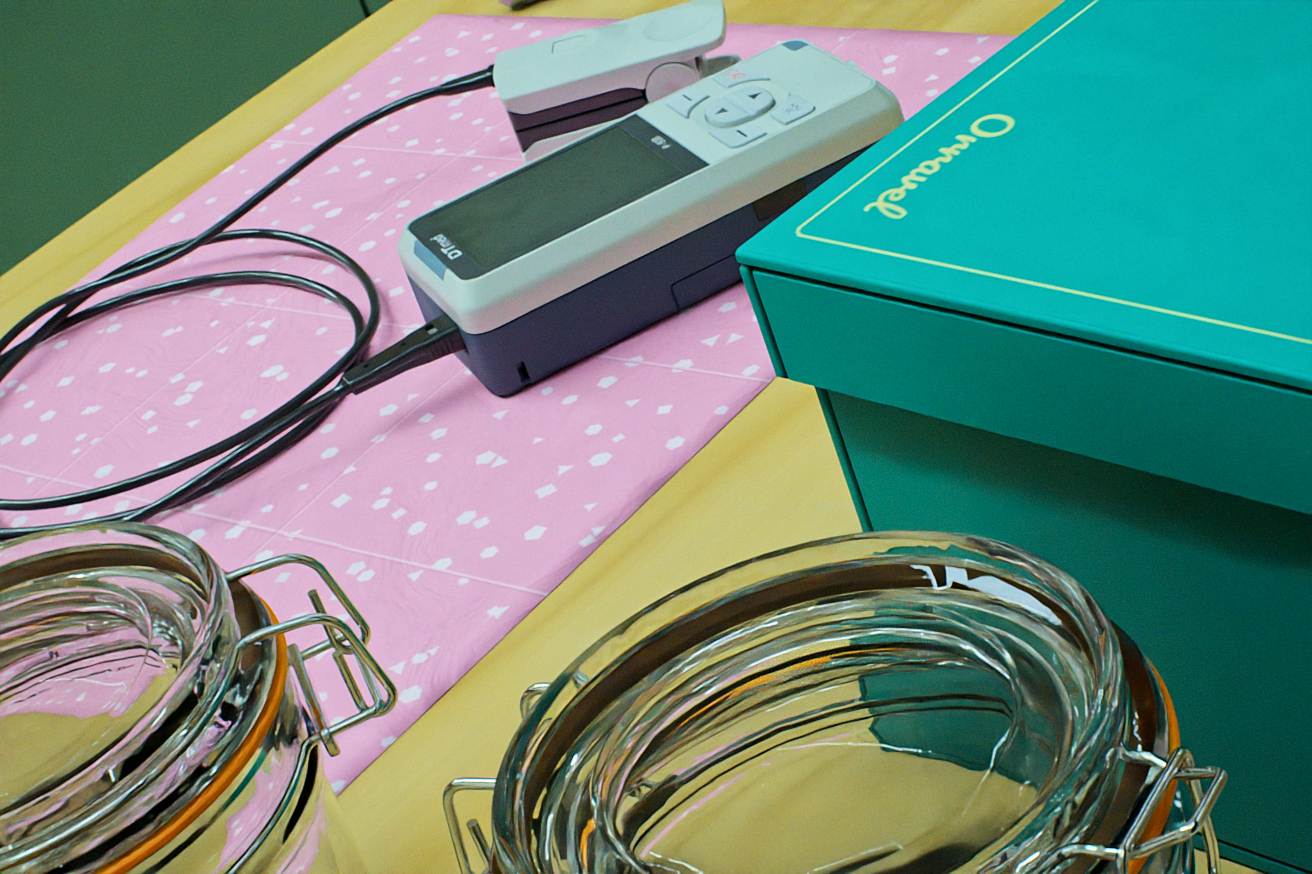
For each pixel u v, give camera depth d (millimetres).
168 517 674
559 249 662
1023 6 768
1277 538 404
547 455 641
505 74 767
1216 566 418
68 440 726
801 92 691
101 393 742
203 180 847
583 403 657
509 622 590
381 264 754
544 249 661
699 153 679
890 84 751
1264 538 406
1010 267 424
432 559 620
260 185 827
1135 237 419
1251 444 390
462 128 816
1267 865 452
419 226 692
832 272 441
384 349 673
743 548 586
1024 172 448
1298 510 391
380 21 914
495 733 558
